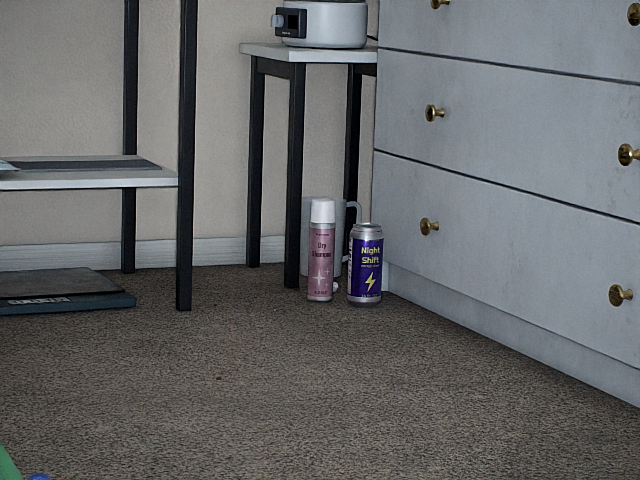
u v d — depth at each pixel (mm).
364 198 3563
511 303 2685
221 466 2068
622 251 2373
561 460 2143
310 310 3022
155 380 2480
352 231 3055
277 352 2686
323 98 3482
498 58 2696
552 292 2561
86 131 3288
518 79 2637
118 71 3293
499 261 2718
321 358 2655
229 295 3133
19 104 3225
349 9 3209
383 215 3142
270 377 2522
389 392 2457
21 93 3222
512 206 2670
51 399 2353
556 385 2534
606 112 2399
